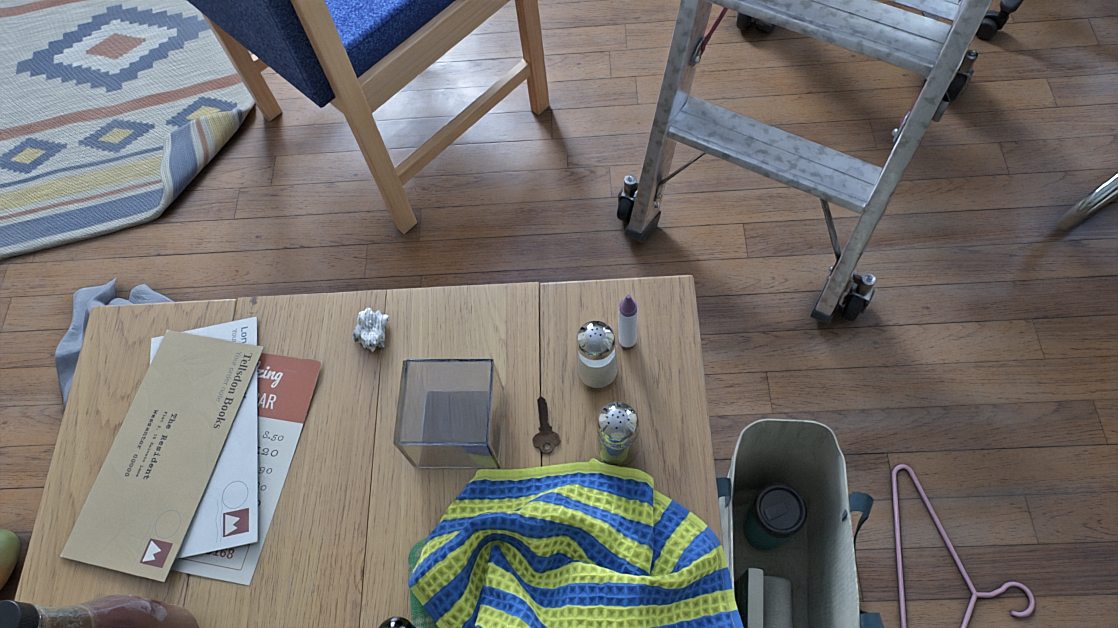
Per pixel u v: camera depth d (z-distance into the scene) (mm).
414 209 1755
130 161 1861
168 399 777
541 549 668
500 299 806
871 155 1734
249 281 1703
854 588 1082
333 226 1750
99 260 1753
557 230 1706
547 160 1788
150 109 1926
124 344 814
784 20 1226
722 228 1680
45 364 1649
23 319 1701
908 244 1633
